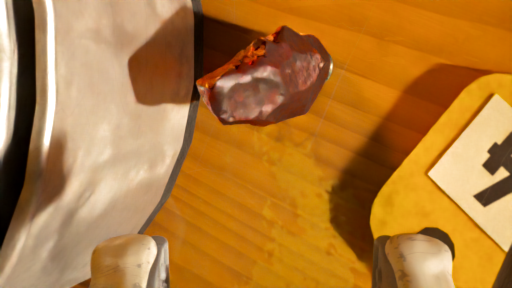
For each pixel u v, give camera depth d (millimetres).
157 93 301
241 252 331
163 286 201
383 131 302
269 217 324
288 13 314
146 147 304
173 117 313
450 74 290
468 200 287
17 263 270
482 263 287
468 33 286
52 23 254
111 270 195
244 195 328
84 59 270
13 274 280
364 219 308
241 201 329
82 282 366
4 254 268
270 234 325
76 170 277
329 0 307
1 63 254
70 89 266
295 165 318
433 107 293
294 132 317
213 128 332
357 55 304
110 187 297
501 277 63
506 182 281
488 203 284
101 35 276
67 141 270
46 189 268
